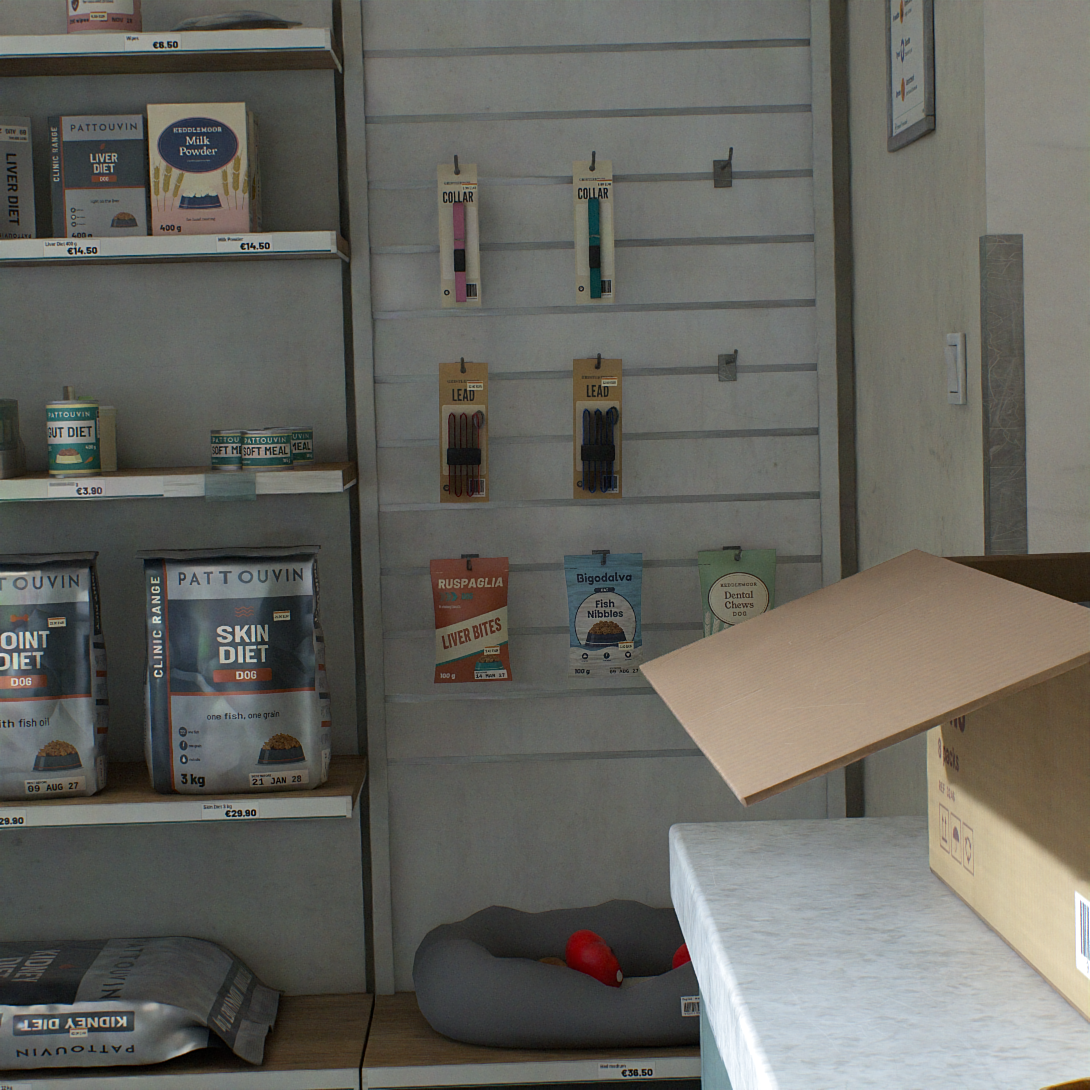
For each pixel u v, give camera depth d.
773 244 3.917
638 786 3.971
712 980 0.933
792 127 3.905
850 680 0.810
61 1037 3.536
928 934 0.929
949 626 0.832
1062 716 0.816
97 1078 3.542
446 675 3.849
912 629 0.854
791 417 3.936
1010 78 2.831
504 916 3.874
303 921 3.974
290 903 3.972
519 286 3.913
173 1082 3.543
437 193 3.901
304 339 3.912
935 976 0.866
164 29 3.875
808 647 0.904
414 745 3.959
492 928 3.859
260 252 3.596
